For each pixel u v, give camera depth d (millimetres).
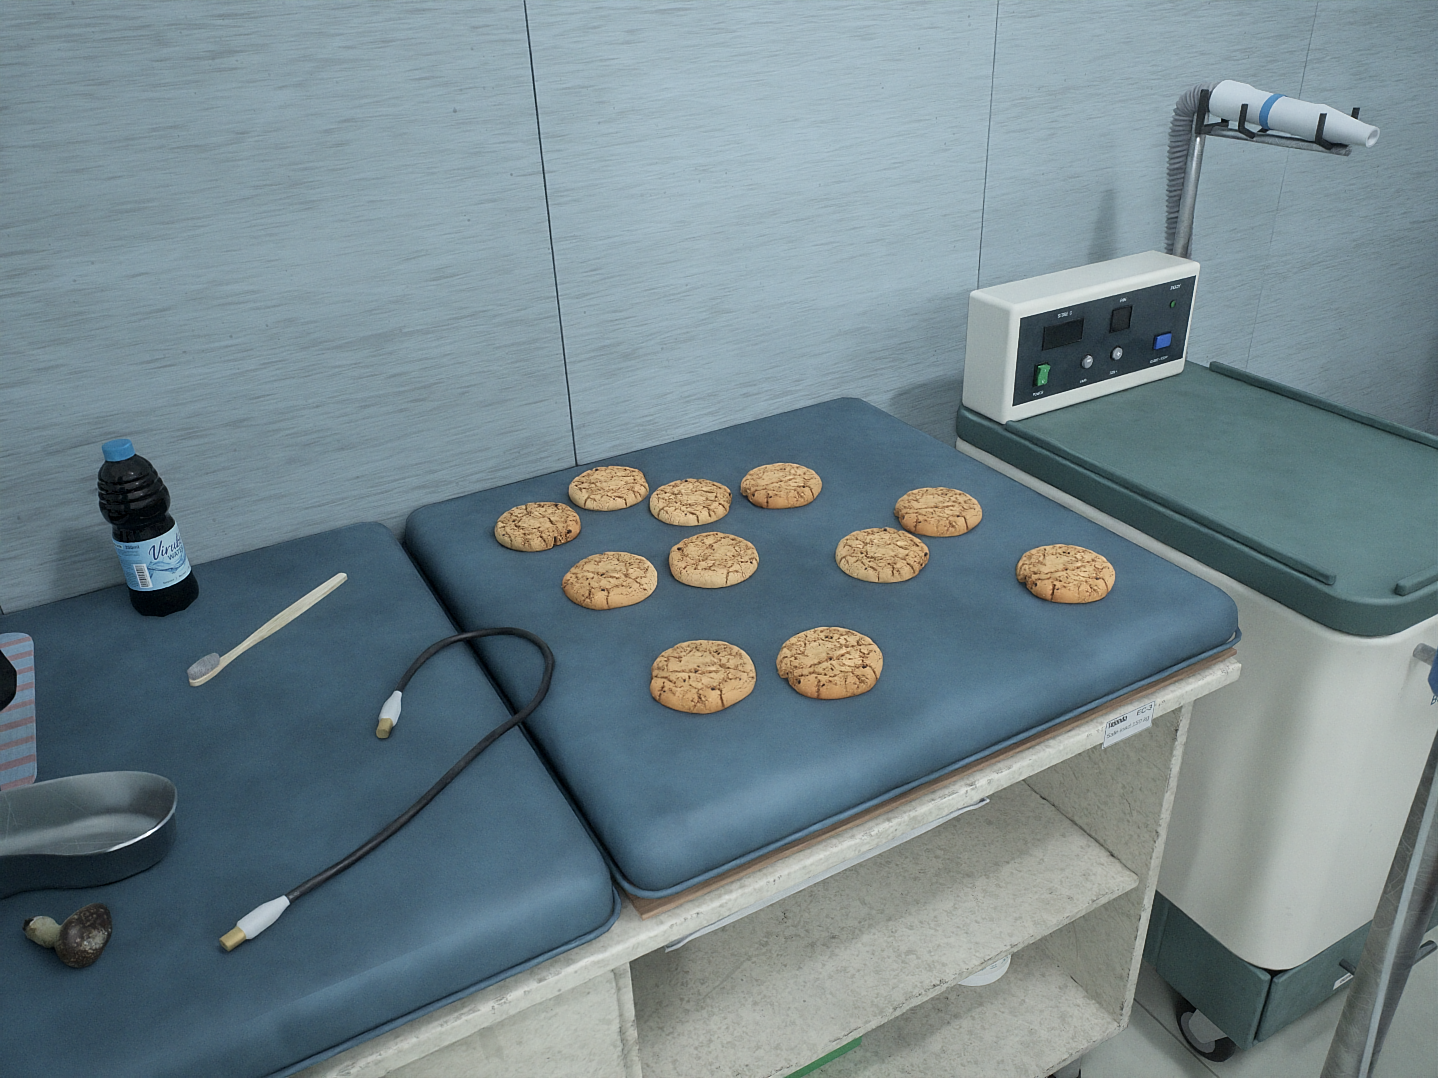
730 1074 1007
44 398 1034
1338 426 1315
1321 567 1020
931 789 889
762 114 1269
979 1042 1280
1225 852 1207
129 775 787
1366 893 1226
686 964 1115
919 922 1149
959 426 1416
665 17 1171
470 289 1187
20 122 941
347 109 1059
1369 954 713
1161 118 1569
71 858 721
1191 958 1306
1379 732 1073
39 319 1006
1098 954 1291
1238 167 1686
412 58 1068
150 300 1043
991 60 1391
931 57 1347
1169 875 1294
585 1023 813
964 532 1115
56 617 1050
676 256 1289
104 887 745
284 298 1100
